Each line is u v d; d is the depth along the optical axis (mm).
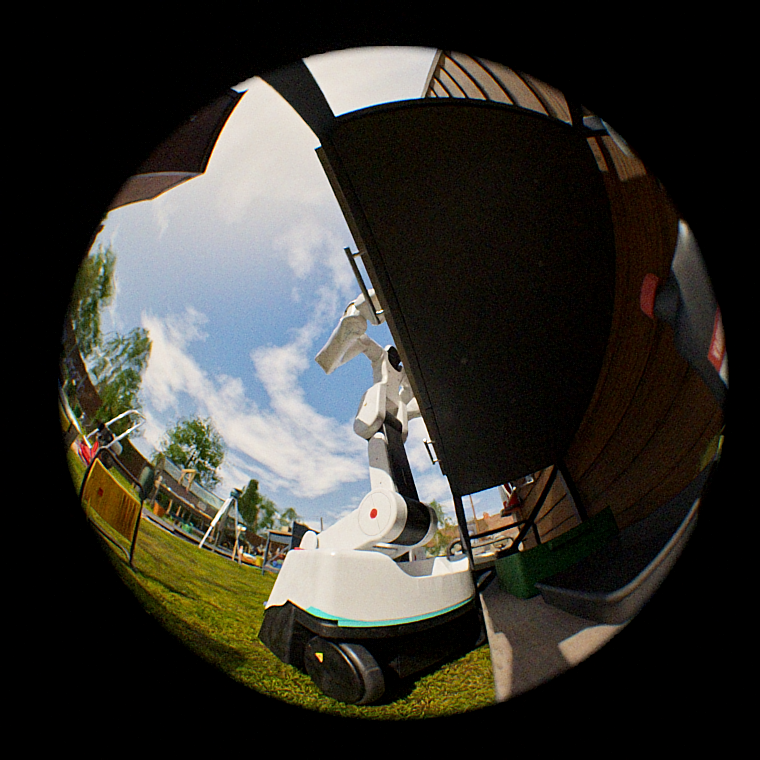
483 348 365
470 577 369
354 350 1004
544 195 178
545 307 308
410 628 177
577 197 157
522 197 191
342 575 234
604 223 169
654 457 180
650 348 193
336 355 761
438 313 325
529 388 430
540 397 451
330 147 155
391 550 501
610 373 371
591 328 325
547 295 293
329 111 81
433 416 492
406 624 184
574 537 236
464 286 296
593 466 480
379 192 206
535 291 291
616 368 338
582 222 188
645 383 228
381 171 184
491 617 160
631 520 207
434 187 200
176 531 1695
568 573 153
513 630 85
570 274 261
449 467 626
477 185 191
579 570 143
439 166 177
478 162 164
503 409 469
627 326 260
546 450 627
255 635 157
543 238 230
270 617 196
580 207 169
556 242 229
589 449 507
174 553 472
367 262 397
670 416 137
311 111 69
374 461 671
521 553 273
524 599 191
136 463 3592
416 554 9136
